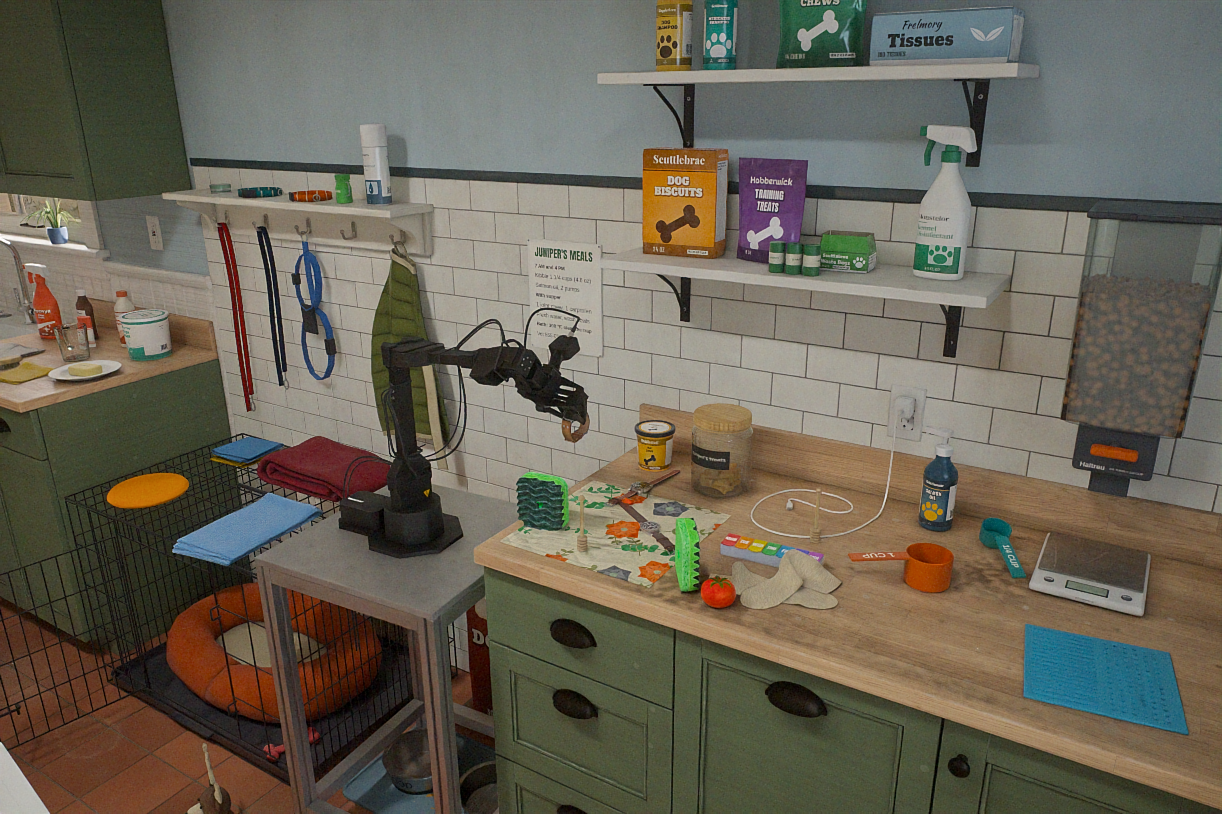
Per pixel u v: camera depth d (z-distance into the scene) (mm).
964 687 1289
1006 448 1750
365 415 2748
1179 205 1451
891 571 1602
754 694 1483
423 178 2349
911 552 1581
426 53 2225
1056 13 1500
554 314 2236
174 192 2714
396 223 2291
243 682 2579
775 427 2007
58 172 2680
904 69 1448
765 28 1764
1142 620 1446
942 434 1697
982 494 1781
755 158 1760
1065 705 1245
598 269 2128
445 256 2386
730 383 2035
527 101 2108
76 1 2496
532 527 1777
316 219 2584
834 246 1690
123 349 3074
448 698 1791
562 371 2286
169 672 2839
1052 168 1569
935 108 1642
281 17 2454
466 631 2791
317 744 2516
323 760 2409
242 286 2889
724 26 1689
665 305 2068
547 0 2003
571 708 1684
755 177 1769
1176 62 1433
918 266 1631
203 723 2606
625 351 2164
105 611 2877
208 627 2852
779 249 1677
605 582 1577
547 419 2360
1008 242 1641
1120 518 1656
